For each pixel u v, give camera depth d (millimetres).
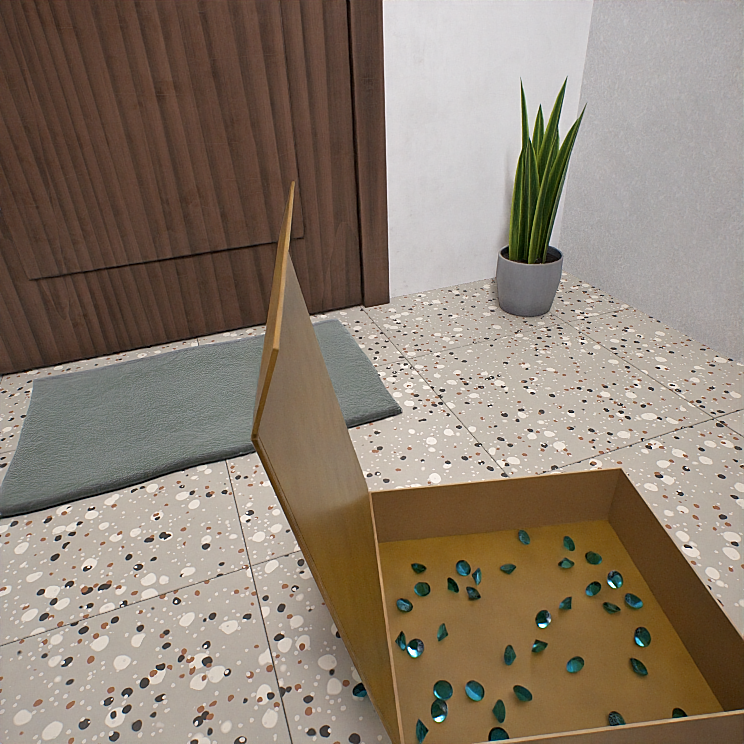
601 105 1282
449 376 1097
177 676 605
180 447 921
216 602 682
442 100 1225
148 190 1079
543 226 1250
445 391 1053
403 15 1114
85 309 1153
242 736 551
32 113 956
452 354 1170
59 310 1135
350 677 596
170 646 635
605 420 958
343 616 354
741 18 950
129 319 1195
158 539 771
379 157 1205
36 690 598
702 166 1078
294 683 593
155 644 638
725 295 1092
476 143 1303
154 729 560
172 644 637
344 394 1042
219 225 1159
